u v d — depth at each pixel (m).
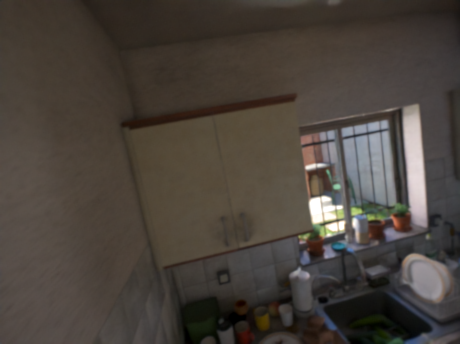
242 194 1.089
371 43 1.438
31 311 0.350
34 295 0.362
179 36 1.211
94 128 0.716
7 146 0.369
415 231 1.643
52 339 0.379
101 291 0.562
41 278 0.384
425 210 1.648
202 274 1.453
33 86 0.464
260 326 1.315
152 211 1.040
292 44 1.370
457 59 1.539
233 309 1.510
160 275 1.123
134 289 0.764
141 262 0.889
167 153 1.020
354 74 1.446
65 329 0.414
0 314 0.299
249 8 1.075
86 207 0.574
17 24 0.448
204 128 1.030
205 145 1.039
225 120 1.039
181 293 1.448
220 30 1.229
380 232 1.624
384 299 1.441
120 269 0.695
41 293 0.377
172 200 1.047
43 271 0.391
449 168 1.625
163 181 1.031
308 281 1.329
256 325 1.370
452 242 1.643
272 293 1.537
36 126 0.449
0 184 0.342
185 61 1.297
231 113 1.039
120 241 0.738
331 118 1.457
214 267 1.458
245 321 1.337
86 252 0.533
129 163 1.006
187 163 1.037
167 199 1.043
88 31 0.833
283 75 1.383
